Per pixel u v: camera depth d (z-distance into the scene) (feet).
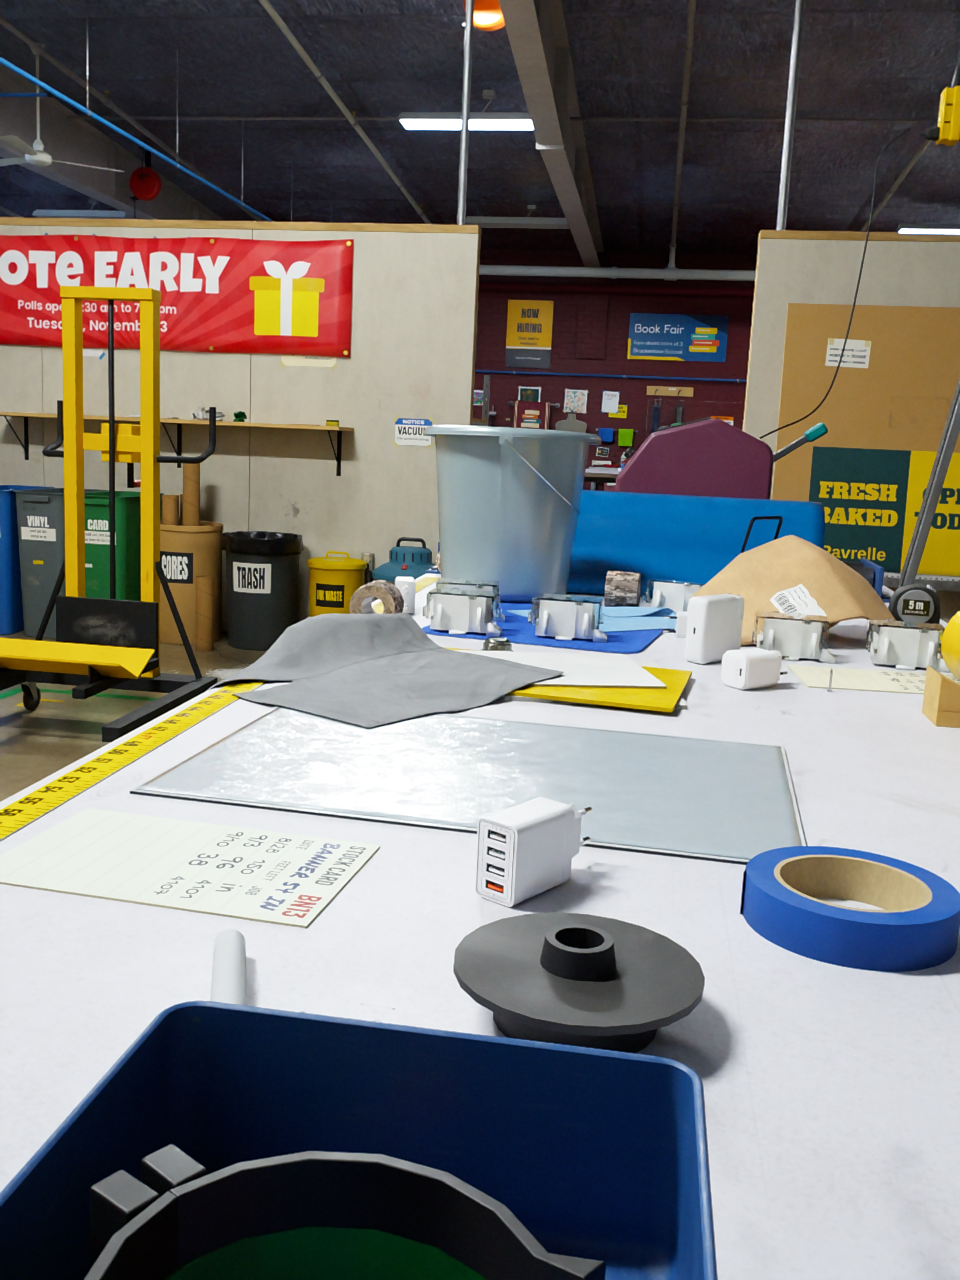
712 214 43.161
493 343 51.540
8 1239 0.900
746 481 8.231
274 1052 1.203
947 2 25.086
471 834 2.443
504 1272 0.922
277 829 2.419
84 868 2.145
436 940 1.917
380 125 35.191
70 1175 0.997
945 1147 1.402
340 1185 0.991
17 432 20.917
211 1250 0.961
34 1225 0.940
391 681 3.789
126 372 20.409
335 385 19.847
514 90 31.684
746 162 36.809
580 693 3.754
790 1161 1.360
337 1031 1.187
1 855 2.190
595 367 50.994
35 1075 1.467
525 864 2.065
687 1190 1.075
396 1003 1.697
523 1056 1.158
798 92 30.699
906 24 26.272
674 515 6.989
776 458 8.800
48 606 14.227
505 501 5.779
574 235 41.147
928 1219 1.267
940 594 18.792
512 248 50.434
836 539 18.295
